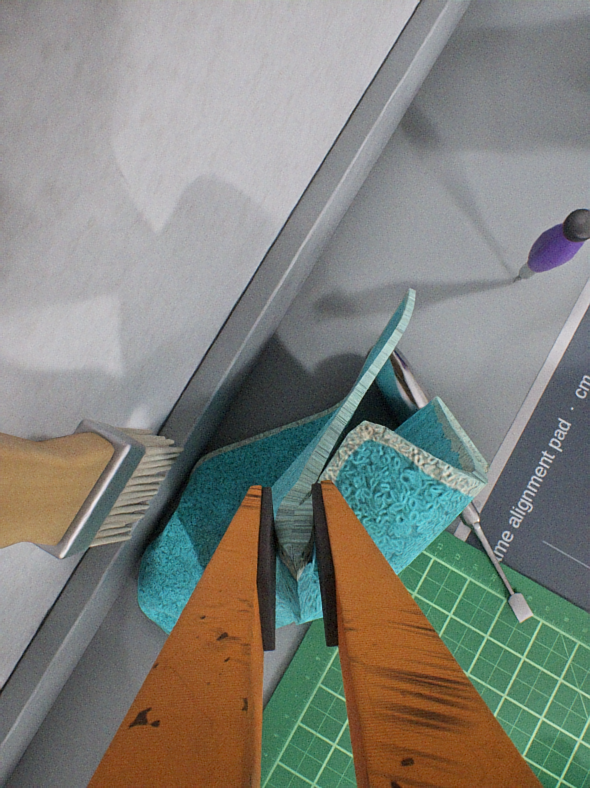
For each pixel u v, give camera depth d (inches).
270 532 4.08
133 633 14.16
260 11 6.51
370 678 2.66
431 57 15.08
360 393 8.22
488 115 15.99
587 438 14.79
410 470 4.82
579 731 13.74
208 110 6.61
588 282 15.34
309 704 13.82
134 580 14.33
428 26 13.32
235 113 7.33
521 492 14.61
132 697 13.96
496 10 16.42
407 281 15.35
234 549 3.80
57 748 13.81
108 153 5.25
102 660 14.07
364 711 2.48
